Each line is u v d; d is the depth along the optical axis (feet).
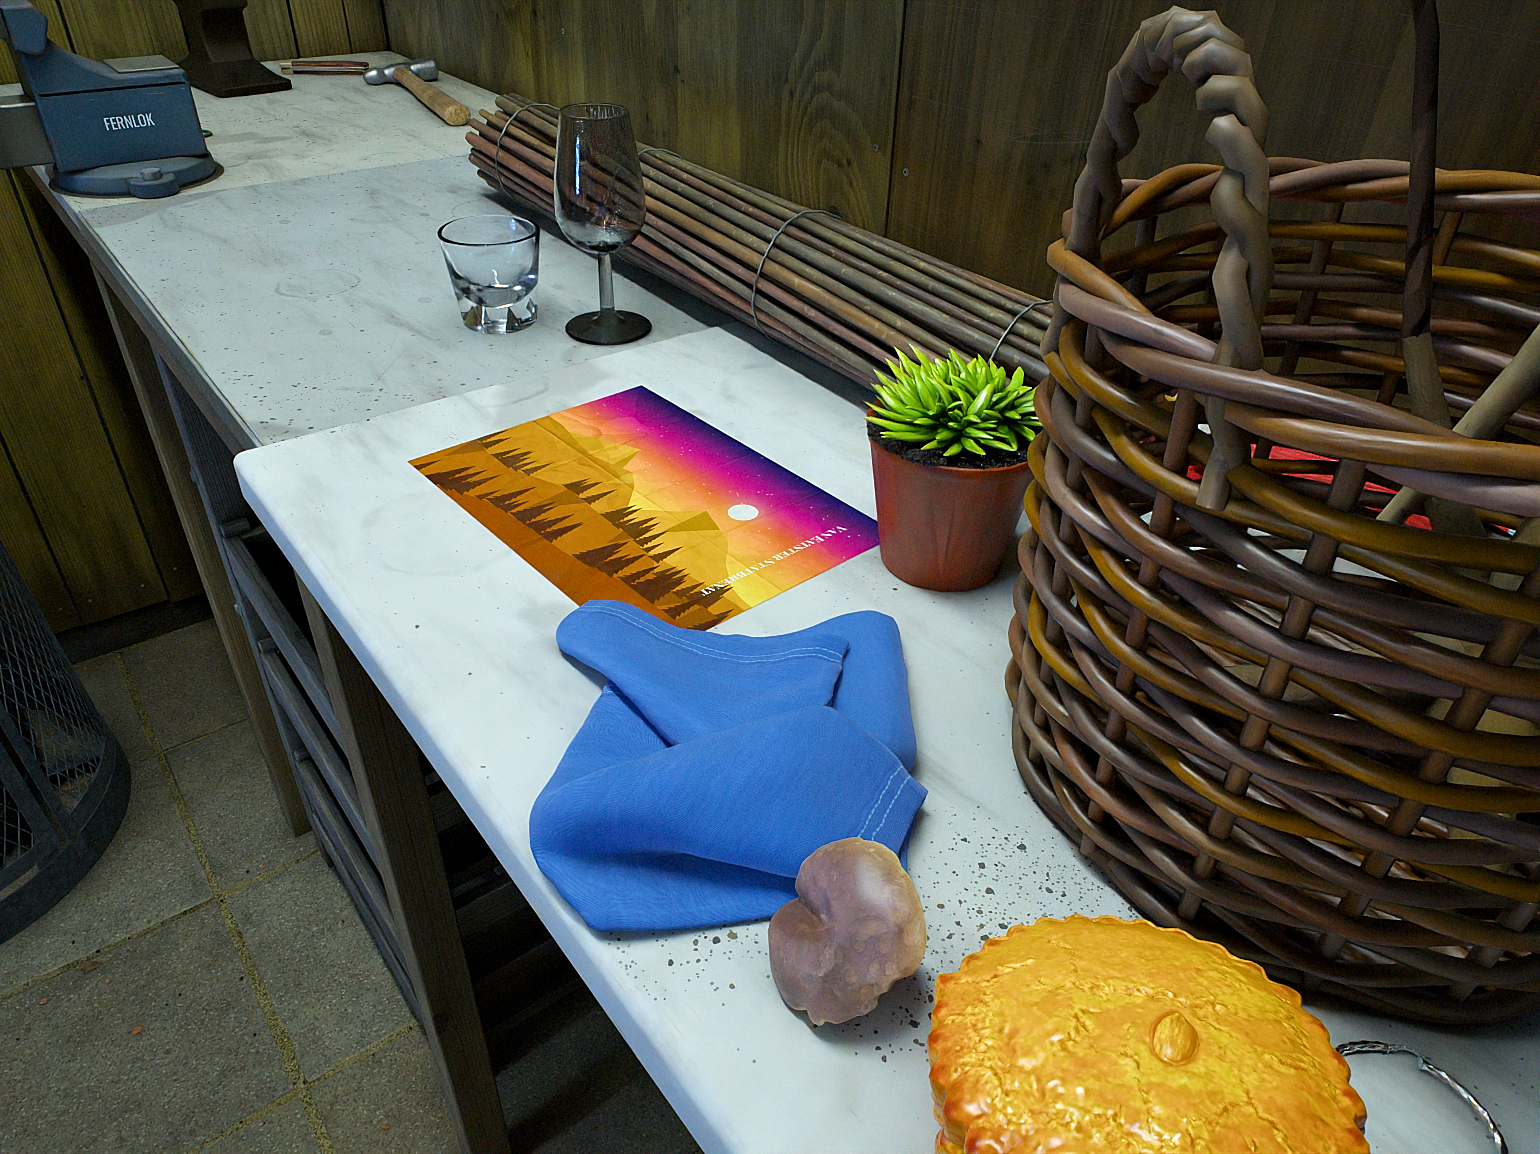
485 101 4.794
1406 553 0.828
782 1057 1.084
